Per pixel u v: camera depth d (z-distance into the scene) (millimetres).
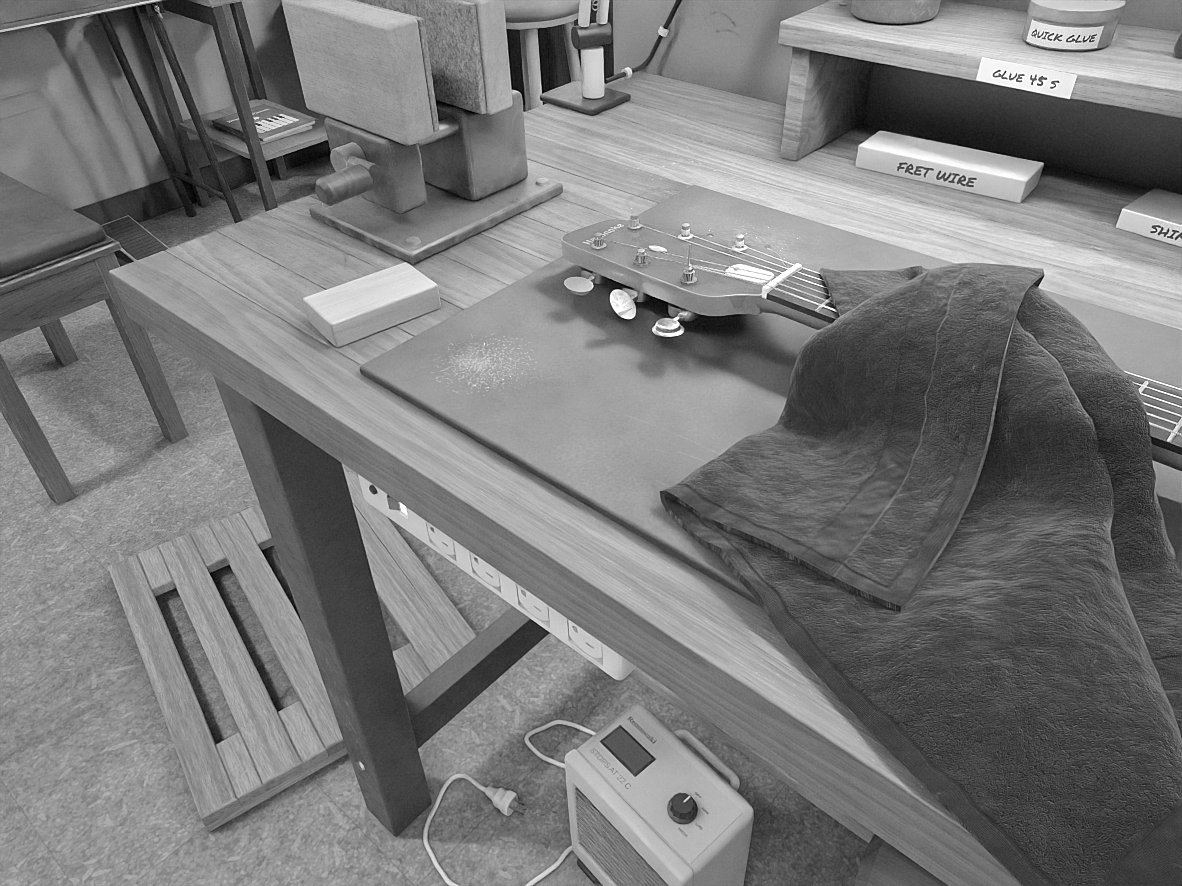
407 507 594
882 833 412
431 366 631
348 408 609
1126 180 853
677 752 1123
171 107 2816
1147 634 425
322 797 1361
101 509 1875
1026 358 479
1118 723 373
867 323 521
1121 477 464
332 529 953
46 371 2280
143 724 1471
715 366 622
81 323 2458
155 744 1441
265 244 803
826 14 855
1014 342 487
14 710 1501
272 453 853
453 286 736
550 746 1416
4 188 1871
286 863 1286
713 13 1054
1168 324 661
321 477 911
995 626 410
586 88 1050
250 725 1415
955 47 762
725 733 1190
